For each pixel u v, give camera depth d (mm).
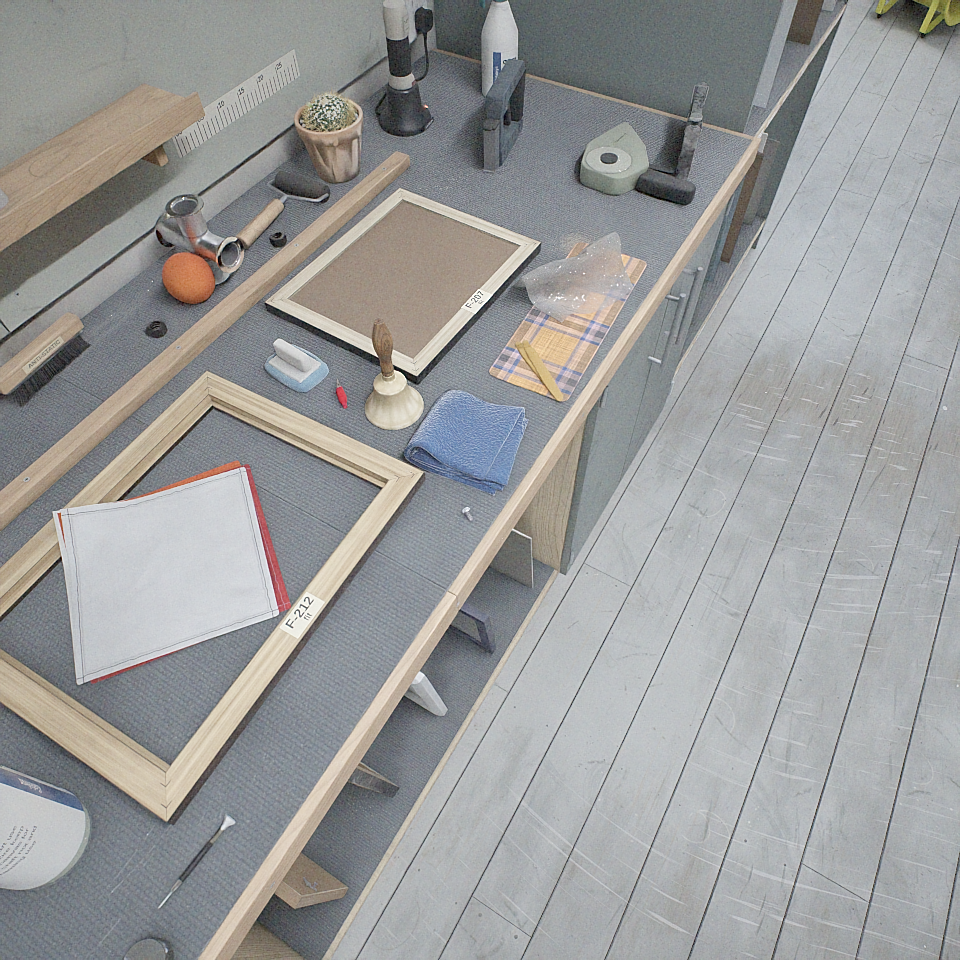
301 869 1223
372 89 1458
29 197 823
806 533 1883
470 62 1526
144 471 913
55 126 921
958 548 1851
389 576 830
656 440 2066
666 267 1144
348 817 1391
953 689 1642
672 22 1290
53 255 993
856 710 1618
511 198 1246
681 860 1451
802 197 2722
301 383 986
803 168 2830
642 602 1777
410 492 877
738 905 1406
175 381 1010
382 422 951
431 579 827
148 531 865
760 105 1598
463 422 928
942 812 1495
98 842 675
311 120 1194
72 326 1006
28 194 852
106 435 952
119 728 735
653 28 1315
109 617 801
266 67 1176
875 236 2582
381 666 769
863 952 1359
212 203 1221
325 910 1303
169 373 1004
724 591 1791
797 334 2303
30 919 640
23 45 849
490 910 1407
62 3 866
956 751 1564
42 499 899
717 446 2050
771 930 1381
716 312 2367
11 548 859
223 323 1056
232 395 967
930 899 1406
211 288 1079
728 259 2299
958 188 2740
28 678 746
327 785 702
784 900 1409
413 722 1493
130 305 1103
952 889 1421
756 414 2116
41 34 861
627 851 1462
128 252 1117
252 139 1215
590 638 1725
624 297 1094
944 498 1939
